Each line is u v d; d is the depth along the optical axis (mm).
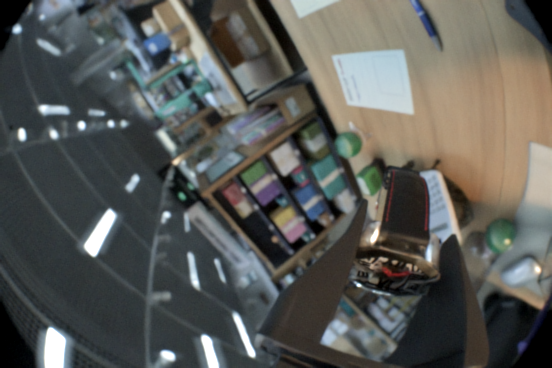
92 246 2575
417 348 80
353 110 395
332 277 77
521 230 189
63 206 2392
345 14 258
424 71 224
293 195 2249
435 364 60
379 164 414
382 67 275
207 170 2193
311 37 347
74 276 1840
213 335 3842
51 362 563
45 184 2183
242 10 1399
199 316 4014
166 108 1543
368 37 258
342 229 3997
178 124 3492
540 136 119
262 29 1505
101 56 5111
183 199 8972
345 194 2333
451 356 54
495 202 225
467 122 212
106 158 5039
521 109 132
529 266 167
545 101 93
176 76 3137
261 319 6152
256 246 2431
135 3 3008
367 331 4149
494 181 214
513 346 509
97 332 1550
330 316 65
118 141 6790
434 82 222
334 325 4944
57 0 2613
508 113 152
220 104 2036
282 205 2112
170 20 1271
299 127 1959
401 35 216
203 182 1980
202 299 4854
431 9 158
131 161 6899
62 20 3777
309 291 72
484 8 103
